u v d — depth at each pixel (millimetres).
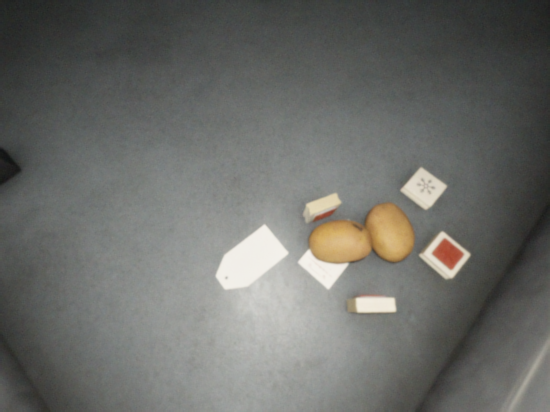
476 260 459
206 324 423
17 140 534
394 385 397
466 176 512
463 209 490
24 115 554
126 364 403
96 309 429
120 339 415
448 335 419
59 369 401
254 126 548
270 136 540
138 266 452
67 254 458
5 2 667
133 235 470
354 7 667
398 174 513
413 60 609
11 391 364
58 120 550
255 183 505
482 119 556
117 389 393
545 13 663
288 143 535
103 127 545
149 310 429
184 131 543
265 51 616
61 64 600
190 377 398
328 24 646
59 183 503
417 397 391
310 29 641
